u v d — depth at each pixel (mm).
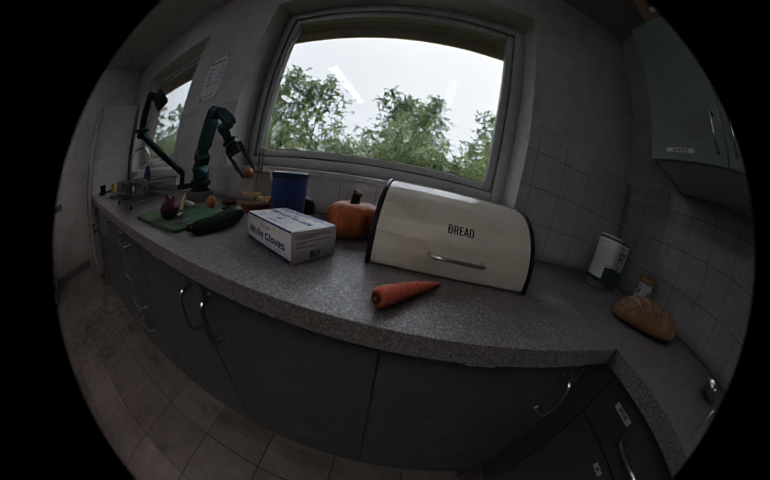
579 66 526
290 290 298
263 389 428
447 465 513
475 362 278
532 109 657
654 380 153
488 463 537
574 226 781
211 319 367
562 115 642
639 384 169
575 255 820
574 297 501
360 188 814
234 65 625
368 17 682
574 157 688
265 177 821
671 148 230
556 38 490
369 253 454
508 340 284
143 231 293
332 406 408
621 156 641
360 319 277
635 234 634
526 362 275
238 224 520
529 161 723
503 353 271
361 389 372
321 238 421
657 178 467
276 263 366
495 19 590
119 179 703
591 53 468
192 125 730
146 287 399
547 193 754
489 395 358
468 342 270
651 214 526
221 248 358
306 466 537
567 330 326
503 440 435
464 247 450
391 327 275
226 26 487
